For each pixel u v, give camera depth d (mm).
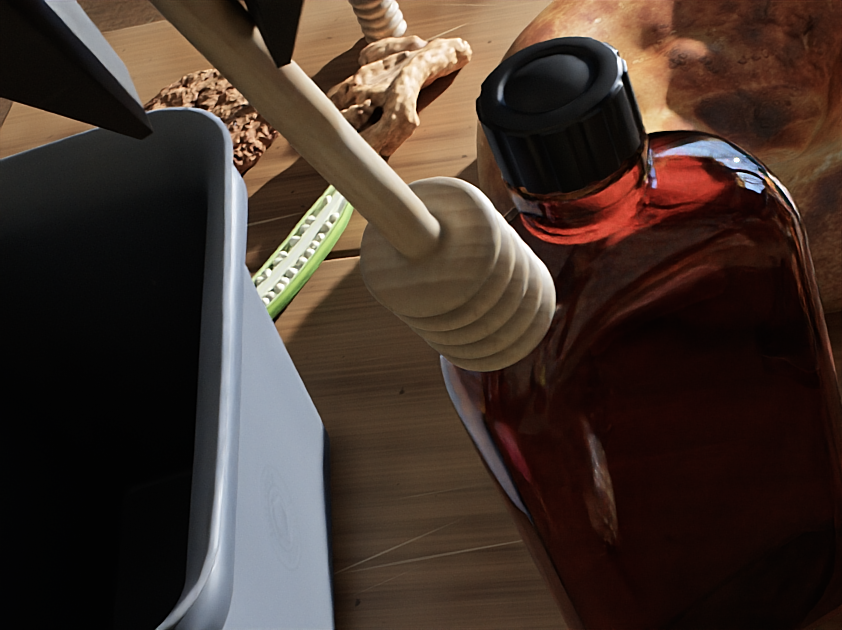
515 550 514
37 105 142
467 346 219
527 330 223
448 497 536
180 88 722
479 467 541
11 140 761
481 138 599
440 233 204
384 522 537
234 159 679
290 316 619
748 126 595
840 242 508
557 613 494
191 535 373
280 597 455
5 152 755
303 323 614
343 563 531
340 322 608
